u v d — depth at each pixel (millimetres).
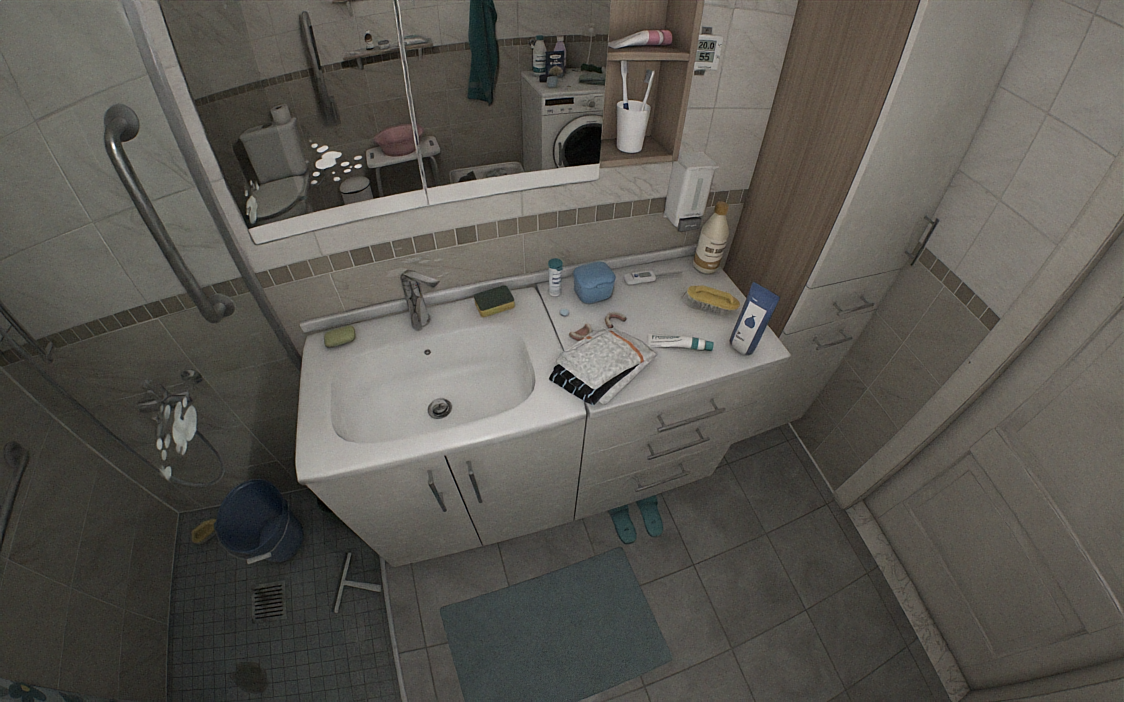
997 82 740
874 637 1306
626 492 1484
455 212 1040
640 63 881
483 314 1162
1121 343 662
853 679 1216
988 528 1092
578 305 1209
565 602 1451
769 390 1492
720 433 1369
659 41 794
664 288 1263
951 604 1229
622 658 1322
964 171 930
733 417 1310
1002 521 1040
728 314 1196
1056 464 861
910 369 1261
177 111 638
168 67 587
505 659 1315
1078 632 747
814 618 1380
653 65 891
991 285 933
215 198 789
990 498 1087
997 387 1038
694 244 1353
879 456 1430
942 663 1194
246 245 906
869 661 1250
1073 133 620
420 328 1024
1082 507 779
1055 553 851
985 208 900
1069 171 656
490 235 1120
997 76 726
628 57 760
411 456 904
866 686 1192
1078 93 578
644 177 1128
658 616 1420
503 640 1357
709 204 1260
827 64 841
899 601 1382
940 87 718
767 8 851
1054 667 799
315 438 917
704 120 1046
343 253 1017
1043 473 905
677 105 879
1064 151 654
